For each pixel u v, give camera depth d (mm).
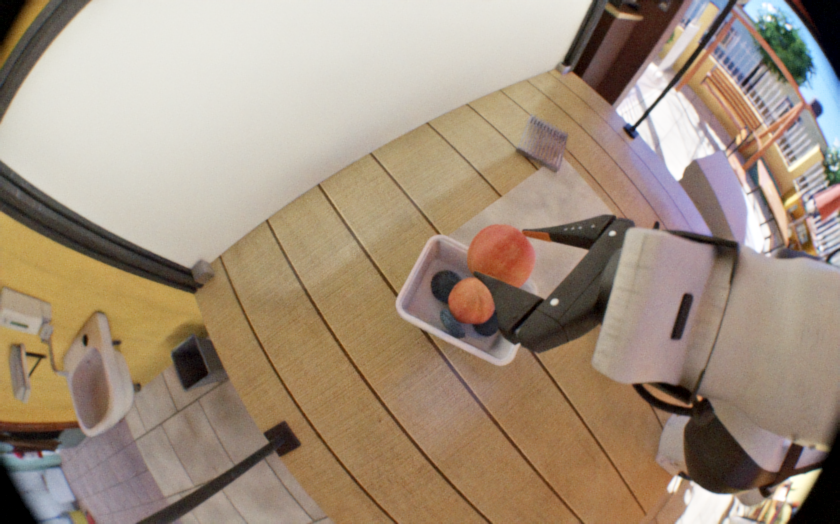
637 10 965
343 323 496
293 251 537
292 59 303
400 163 611
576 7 503
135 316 720
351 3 274
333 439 424
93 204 205
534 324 168
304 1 234
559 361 479
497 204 584
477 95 679
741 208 714
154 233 343
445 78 544
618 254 145
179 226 382
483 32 465
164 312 857
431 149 626
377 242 548
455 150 628
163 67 178
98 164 182
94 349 478
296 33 270
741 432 54
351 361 474
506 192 595
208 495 172
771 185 1125
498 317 200
